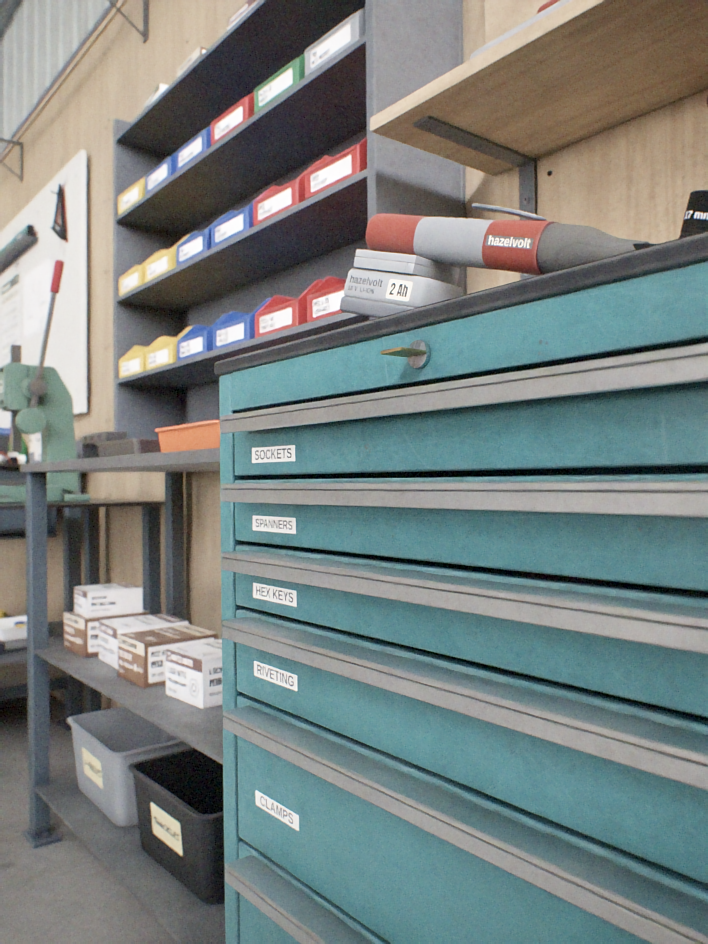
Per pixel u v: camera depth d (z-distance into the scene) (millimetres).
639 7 779
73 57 3365
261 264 1630
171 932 1216
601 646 503
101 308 2589
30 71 4124
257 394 838
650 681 475
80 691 2650
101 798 1656
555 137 1081
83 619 1724
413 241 743
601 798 503
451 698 564
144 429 2002
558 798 530
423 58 1210
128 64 2405
